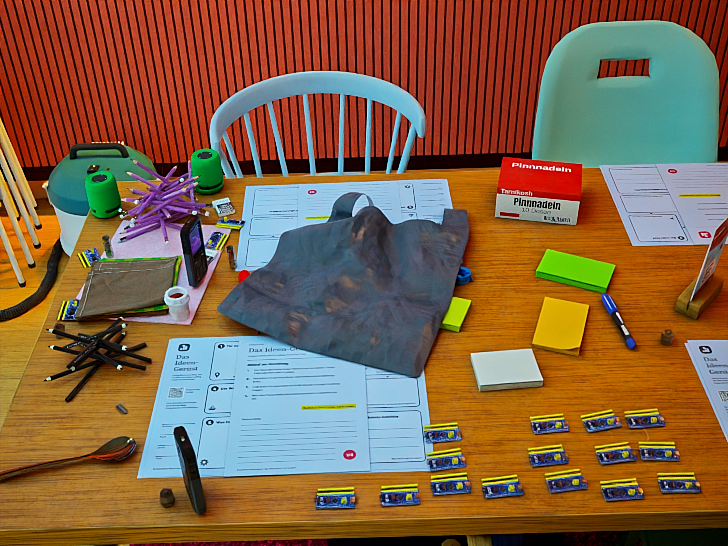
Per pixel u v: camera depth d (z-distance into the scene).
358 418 1.347
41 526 1.207
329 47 2.809
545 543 1.948
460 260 1.623
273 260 1.658
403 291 1.570
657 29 2.256
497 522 1.207
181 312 1.525
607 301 1.531
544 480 1.247
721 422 1.324
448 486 1.237
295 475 1.266
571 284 1.592
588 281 1.580
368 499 1.229
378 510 1.214
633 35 2.263
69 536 1.214
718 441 1.295
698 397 1.366
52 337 1.516
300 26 2.765
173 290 1.531
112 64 2.827
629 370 1.417
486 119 2.964
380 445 1.305
